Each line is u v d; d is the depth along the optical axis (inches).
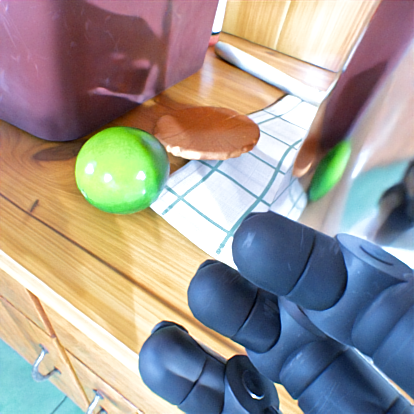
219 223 8.02
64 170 8.52
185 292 6.50
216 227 7.90
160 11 9.79
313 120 5.41
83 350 11.04
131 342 5.59
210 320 3.27
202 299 3.27
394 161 3.57
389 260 2.71
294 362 3.07
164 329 3.60
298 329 3.10
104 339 5.95
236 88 14.66
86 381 15.69
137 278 6.54
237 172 9.73
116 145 6.33
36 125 8.74
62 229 7.09
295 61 19.40
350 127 4.10
